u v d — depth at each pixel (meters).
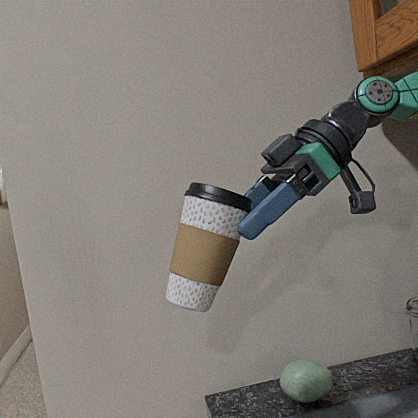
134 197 0.664
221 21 0.676
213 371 0.698
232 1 0.677
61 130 0.641
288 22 0.695
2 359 3.175
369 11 0.587
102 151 0.652
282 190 0.357
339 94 0.716
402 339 0.756
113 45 0.648
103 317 0.663
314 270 0.721
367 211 0.400
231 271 0.696
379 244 0.740
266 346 0.712
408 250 0.751
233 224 0.358
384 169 0.736
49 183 0.641
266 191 0.419
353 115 0.392
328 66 0.710
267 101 0.694
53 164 0.641
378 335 0.748
